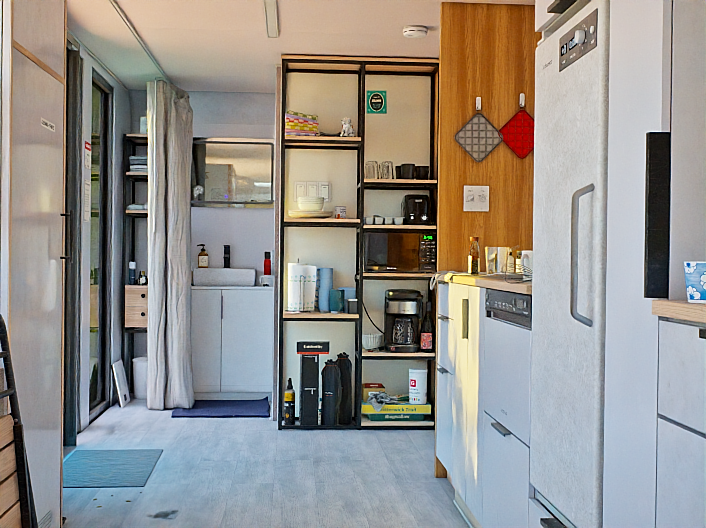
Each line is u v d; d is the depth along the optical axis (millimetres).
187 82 6109
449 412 3792
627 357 1792
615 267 1865
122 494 3786
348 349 5550
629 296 1786
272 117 6653
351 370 5466
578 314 1978
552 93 2304
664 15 1640
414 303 5273
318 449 4718
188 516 3479
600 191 1951
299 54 5224
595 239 1966
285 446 4783
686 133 1644
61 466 2748
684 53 1642
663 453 1614
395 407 5281
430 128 5546
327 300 5434
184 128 5958
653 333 1665
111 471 4165
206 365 6227
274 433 5130
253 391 6252
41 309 2520
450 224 4128
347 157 5537
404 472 4234
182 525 3362
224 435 5056
